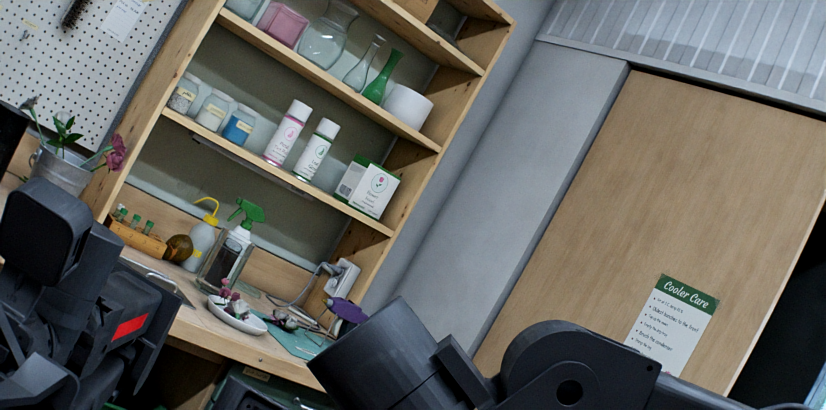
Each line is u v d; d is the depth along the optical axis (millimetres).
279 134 2285
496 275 2590
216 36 2270
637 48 2542
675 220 2216
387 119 2375
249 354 1827
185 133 2306
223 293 1953
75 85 2065
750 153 2117
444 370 414
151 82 2105
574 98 2662
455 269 2731
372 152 2671
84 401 659
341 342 400
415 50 2646
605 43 2654
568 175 2558
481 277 2632
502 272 2577
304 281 2660
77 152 2156
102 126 2142
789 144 2034
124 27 2093
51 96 2035
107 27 2066
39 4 1941
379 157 2691
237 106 2371
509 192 2700
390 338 403
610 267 2314
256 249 2531
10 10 1900
